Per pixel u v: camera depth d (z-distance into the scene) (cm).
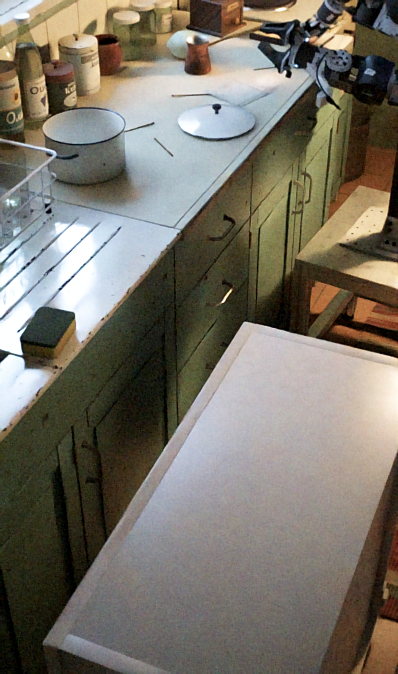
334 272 242.8
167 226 185.5
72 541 179.5
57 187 198.0
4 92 202.7
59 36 237.3
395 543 231.3
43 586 173.3
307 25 247.2
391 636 211.2
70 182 198.5
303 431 155.4
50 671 128.2
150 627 126.2
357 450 151.8
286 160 242.7
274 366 168.6
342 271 241.8
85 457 174.8
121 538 138.2
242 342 174.1
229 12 263.4
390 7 198.9
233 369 168.1
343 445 152.7
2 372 150.9
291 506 142.6
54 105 224.2
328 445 152.8
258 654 122.8
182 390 215.0
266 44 217.5
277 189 242.1
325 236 255.1
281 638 124.6
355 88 208.5
